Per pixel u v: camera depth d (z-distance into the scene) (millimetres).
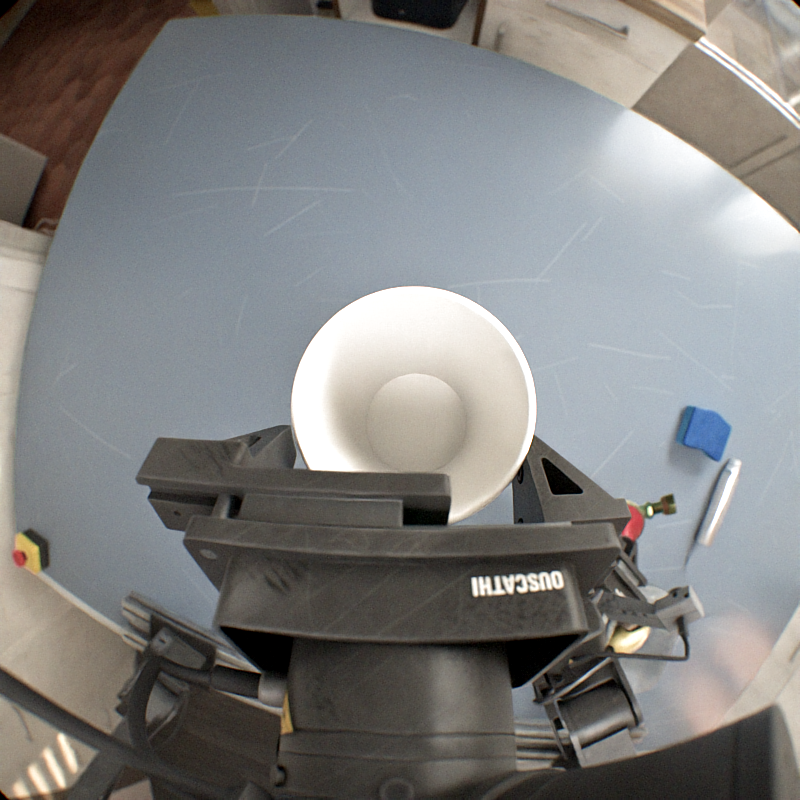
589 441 576
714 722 653
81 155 1219
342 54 514
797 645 1085
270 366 572
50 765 666
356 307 152
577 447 577
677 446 575
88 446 591
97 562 617
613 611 319
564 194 537
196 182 542
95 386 579
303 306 562
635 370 563
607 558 87
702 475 579
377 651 73
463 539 87
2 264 480
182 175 540
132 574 616
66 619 911
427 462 246
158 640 530
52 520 611
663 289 549
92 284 561
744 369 558
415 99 524
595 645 268
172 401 579
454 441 247
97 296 563
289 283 559
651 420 571
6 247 498
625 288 551
